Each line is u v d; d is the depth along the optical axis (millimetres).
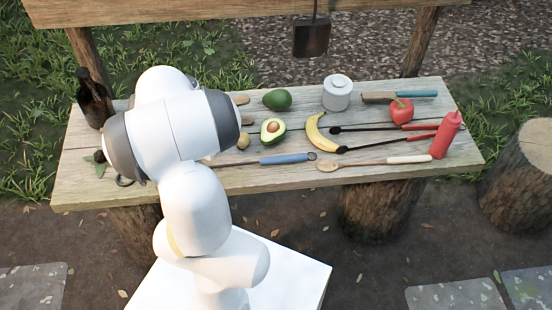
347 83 1462
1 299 1710
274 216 1967
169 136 648
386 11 2991
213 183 682
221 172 1338
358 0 1325
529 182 1701
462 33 2853
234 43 2742
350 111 1511
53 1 1202
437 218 1977
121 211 1436
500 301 1743
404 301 1737
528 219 1835
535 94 2420
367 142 1424
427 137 1432
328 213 1982
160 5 1253
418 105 1536
